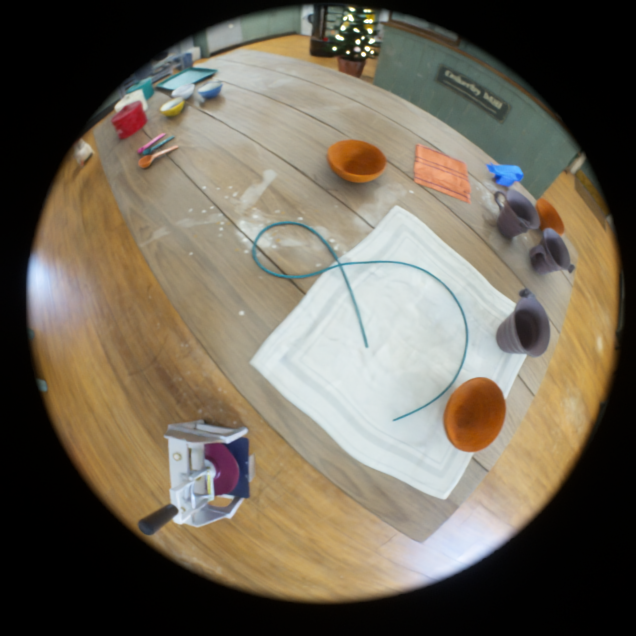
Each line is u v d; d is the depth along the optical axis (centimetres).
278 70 74.6
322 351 41.5
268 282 44.7
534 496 94.5
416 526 32.0
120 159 55.3
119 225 138.1
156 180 51.8
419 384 40.6
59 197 149.0
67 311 115.6
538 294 48.2
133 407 104.3
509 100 108.9
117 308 120.2
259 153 55.1
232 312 42.6
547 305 47.5
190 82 72.7
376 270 46.6
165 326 119.8
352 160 53.9
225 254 45.9
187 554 77.1
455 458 36.4
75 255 129.0
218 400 110.9
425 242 49.3
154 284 126.5
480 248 50.4
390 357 41.8
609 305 147.9
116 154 56.4
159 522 30.4
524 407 39.6
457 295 46.2
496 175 58.6
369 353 41.8
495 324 44.8
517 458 105.5
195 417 107.1
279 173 53.0
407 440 37.5
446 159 58.7
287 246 47.1
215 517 61.9
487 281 47.8
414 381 40.7
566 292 49.4
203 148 55.7
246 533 88.6
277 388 39.2
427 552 86.5
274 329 42.2
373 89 71.0
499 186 58.6
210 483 64.5
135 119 55.7
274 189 51.4
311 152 55.9
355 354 41.7
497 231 52.6
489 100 121.6
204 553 79.6
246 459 90.8
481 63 98.1
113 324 117.1
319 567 83.2
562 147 100.0
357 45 166.0
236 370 39.7
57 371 101.5
